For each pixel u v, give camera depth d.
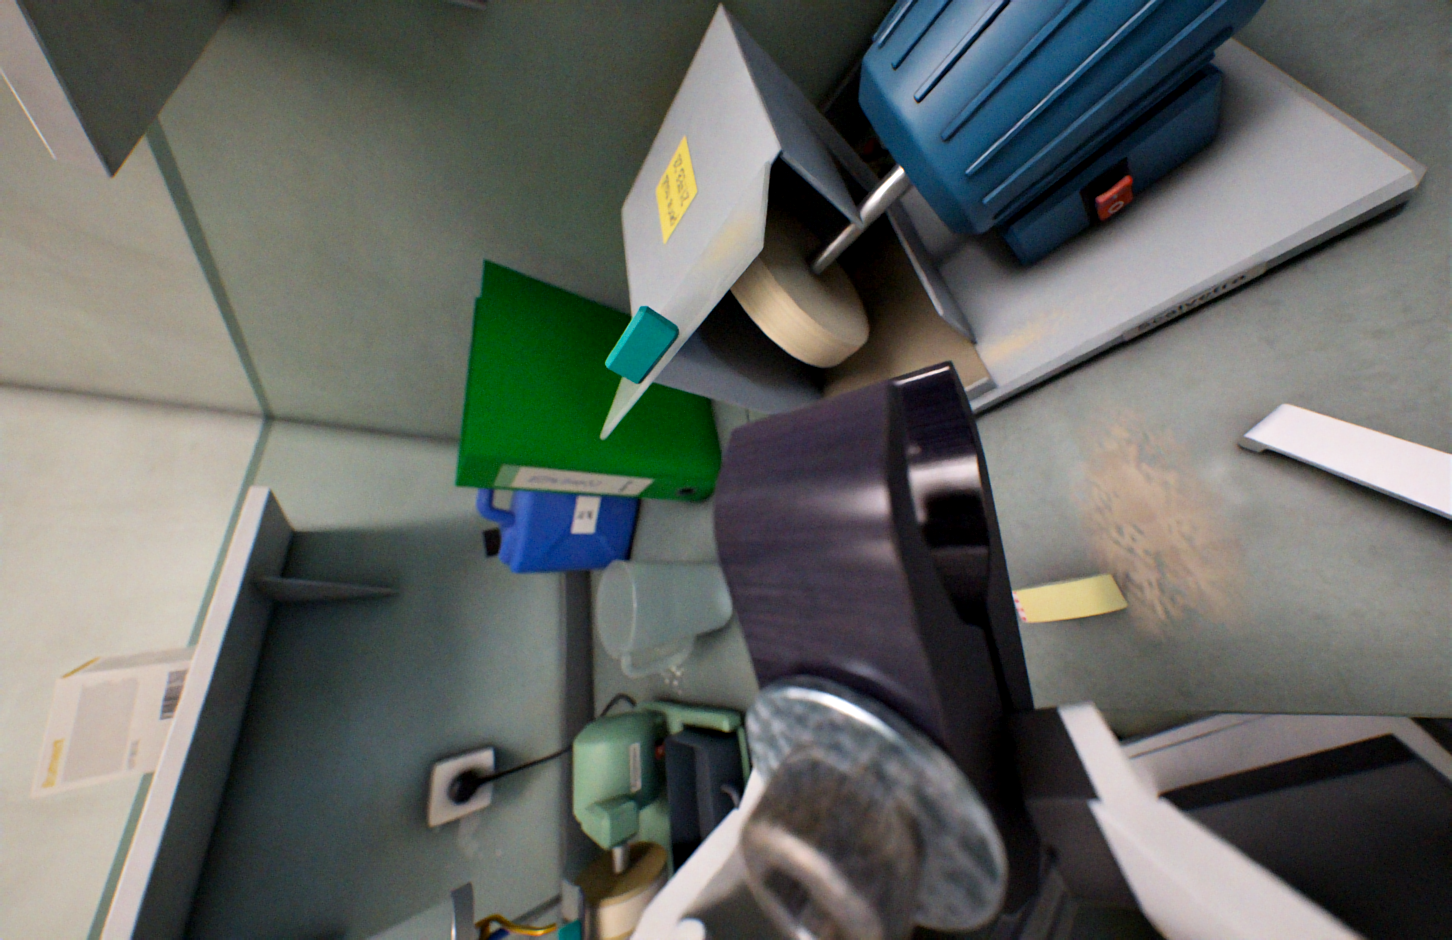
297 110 0.359
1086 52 0.160
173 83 0.255
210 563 0.607
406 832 0.620
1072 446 0.273
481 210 0.464
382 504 0.768
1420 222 0.185
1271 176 0.201
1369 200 0.180
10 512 0.521
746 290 0.260
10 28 0.170
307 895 0.543
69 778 0.406
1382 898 0.493
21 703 0.475
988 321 0.297
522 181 0.444
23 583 0.507
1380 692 0.179
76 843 0.462
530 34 0.342
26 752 0.465
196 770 0.441
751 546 0.056
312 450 0.736
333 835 0.576
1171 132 0.206
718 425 0.607
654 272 0.259
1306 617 0.195
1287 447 0.184
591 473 0.452
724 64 0.218
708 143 0.222
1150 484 0.242
